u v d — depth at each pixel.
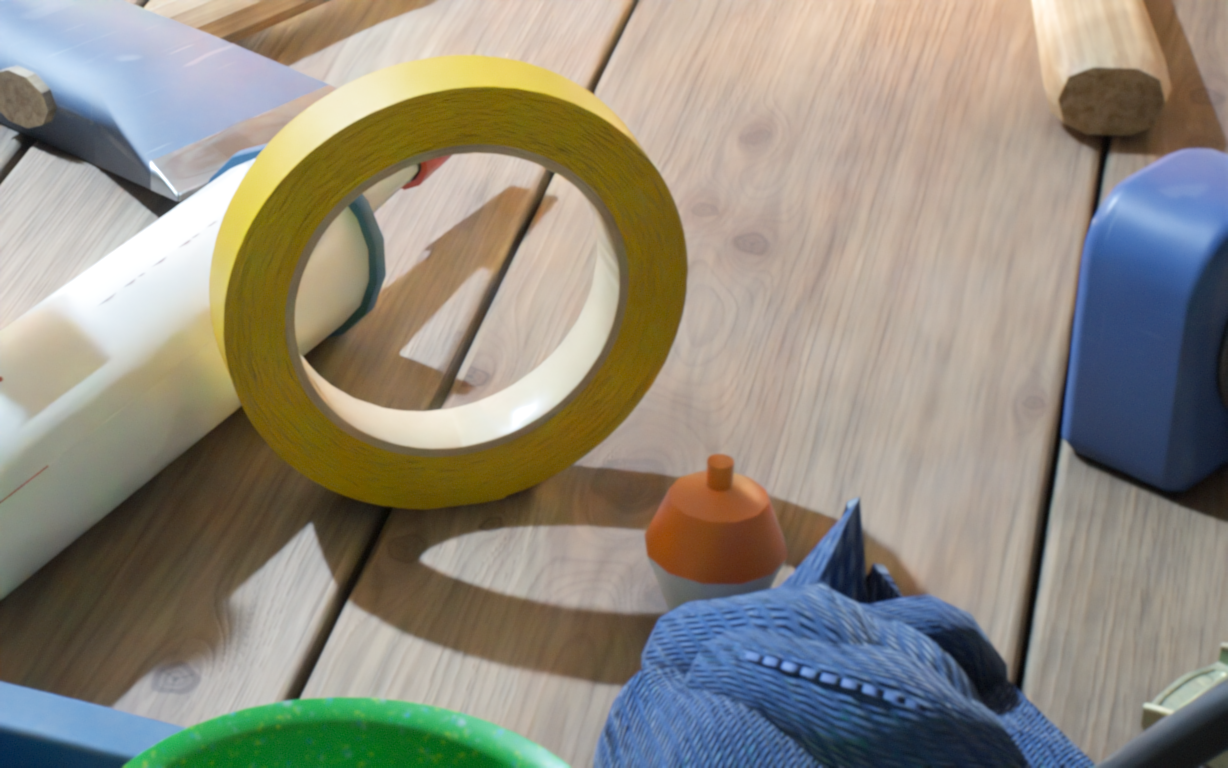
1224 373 0.777
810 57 1.017
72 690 0.727
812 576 0.709
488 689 0.725
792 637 0.673
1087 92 0.956
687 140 0.967
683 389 0.839
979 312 0.872
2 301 0.886
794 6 1.052
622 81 1.004
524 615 0.750
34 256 0.908
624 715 0.682
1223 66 1.007
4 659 0.738
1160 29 1.032
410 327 0.870
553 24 1.042
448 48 1.027
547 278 0.893
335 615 0.758
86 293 0.785
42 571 0.769
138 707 0.721
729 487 0.735
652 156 0.958
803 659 0.665
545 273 0.895
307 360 0.855
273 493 0.798
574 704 0.719
